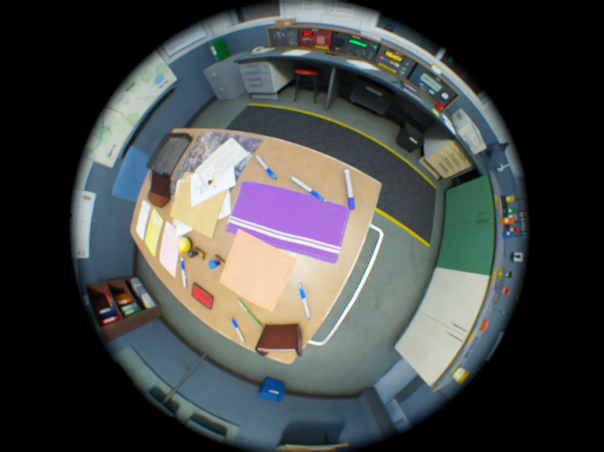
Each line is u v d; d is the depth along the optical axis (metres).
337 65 0.541
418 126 1.069
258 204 0.414
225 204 0.415
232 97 1.294
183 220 0.407
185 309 1.067
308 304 0.390
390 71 0.504
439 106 0.438
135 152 0.369
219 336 1.046
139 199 0.427
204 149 0.439
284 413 0.515
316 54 0.538
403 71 0.416
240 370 0.988
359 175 0.425
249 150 0.433
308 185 0.421
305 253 0.400
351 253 0.404
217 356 1.005
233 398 0.532
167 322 1.021
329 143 1.223
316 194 0.400
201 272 0.397
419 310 0.955
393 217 1.159
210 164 0.429
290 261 0.401
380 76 0.504
